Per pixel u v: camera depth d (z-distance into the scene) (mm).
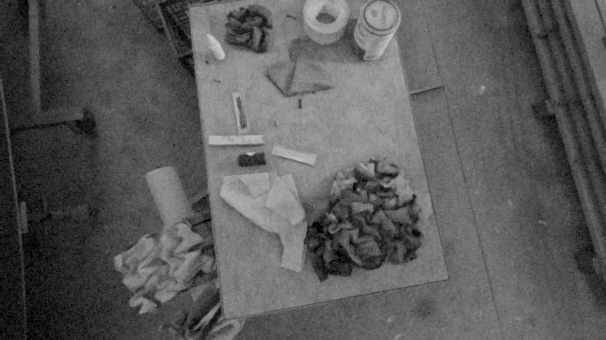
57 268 1335
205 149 678
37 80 1296
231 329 762
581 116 1330
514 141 1479
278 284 637
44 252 1344
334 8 704
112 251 1352
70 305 1313
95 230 1364
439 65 1532
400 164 683
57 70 1477
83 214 1207
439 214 1415
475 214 1419
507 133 1485
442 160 1455
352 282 641
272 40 722
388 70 718
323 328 1324
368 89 709
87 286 1327
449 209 1419
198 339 567
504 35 1567
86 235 1360
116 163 1413
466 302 1357
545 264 1391
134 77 1481
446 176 1444
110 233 1364
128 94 1467
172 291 742
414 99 1500
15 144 1415
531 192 1442
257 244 648
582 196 1335
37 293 1317
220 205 659
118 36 1512
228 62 711
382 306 1345
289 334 1317
